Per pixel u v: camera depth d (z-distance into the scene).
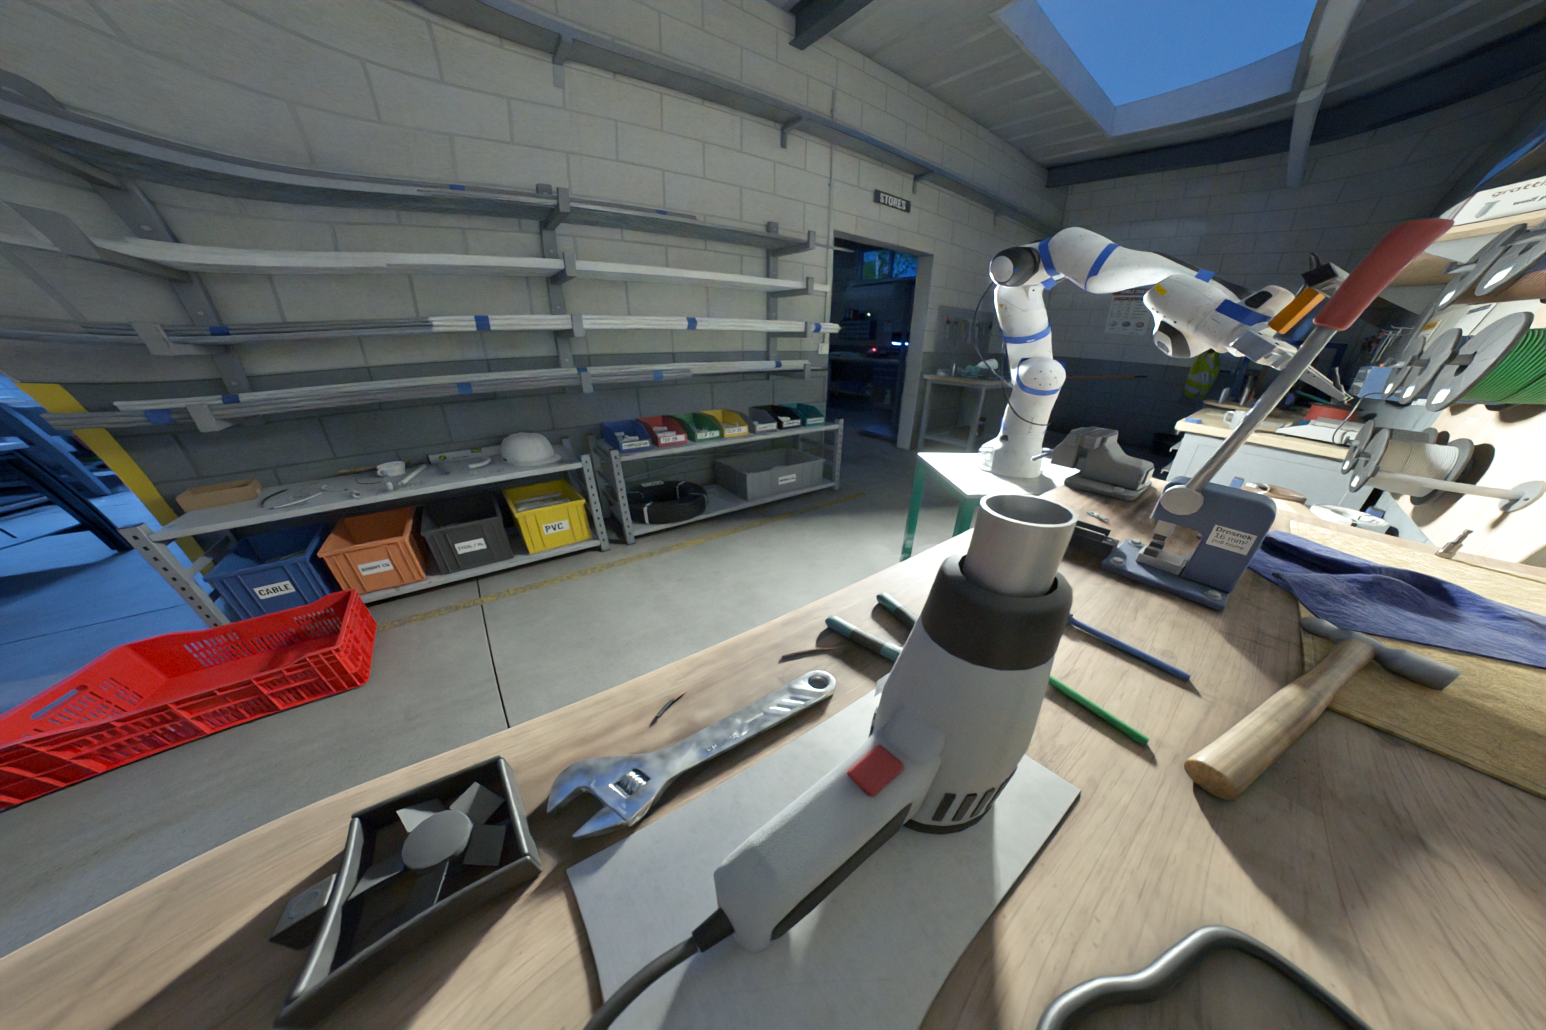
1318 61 1.657
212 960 0.152
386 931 0.156
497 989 0.142
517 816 0.194
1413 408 1.263
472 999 0.140
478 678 1.210
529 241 1.701
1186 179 3.361
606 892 0.175
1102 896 0.174
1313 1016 0.144
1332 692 0.267
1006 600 0.153
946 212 3.176
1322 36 1.490
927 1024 0.136
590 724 0.280
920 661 0.183
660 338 2.240
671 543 2.137
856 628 0.376
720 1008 0.138
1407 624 0.358
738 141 2.037
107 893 0.664
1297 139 2.122
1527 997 0.157
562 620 1.515
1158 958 0.150
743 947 0.150
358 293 1.412
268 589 1.264
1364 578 0.416
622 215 1.639
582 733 0.272
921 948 0.156
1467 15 1.865
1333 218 2.745
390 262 1.230
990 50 2.101
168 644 1.036
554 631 1.453
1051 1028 0.133
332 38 1.107
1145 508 0.694
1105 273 0.722
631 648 1.390
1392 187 2.510
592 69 1.526
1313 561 0.478
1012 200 3.638
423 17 1.189
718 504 2.477
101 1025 0.144
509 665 1.276
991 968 0.150
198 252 0.987
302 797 0.793
